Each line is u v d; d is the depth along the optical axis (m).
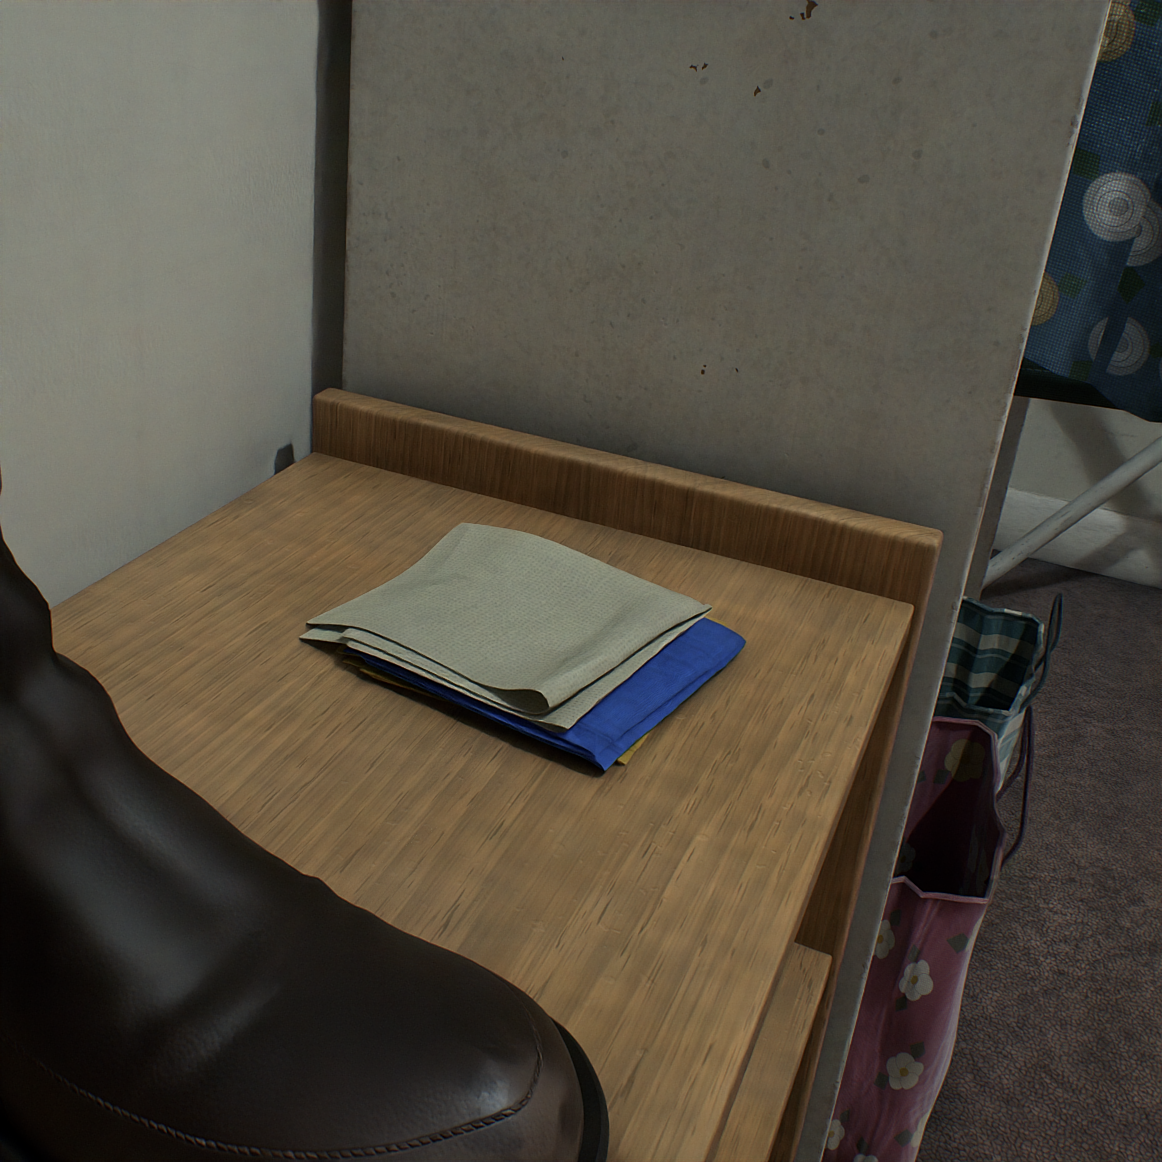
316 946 0.304
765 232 0.595
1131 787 1.317
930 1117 0.934
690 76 0.584
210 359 0.637
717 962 0.382
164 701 0.480
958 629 1.183
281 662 0.509
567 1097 0.288
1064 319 0.629
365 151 0.662
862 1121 0.841
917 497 0.610
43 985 0.282
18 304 0.512
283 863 0.328
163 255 0.585
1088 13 0.514
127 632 0.520
